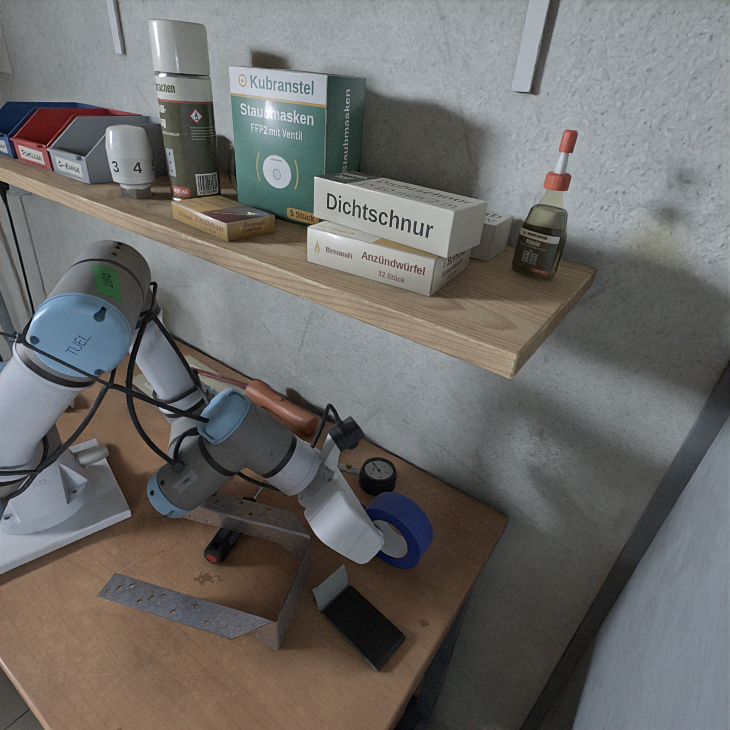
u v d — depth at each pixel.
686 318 0.493
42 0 0.909
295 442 0.547
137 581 0.530
